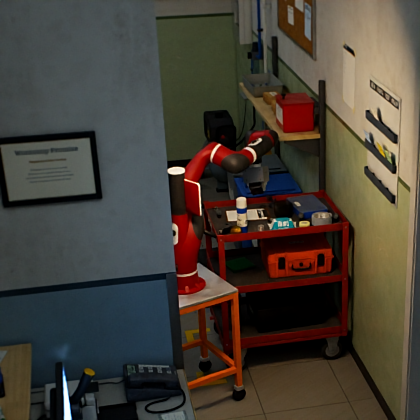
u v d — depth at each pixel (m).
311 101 5.311
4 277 3.151
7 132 2.942
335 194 5.277
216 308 5.466
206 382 4.743
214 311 5.433
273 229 4.917
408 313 4.213
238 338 4.756
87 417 3.074
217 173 7.565
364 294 4.932
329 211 5.151
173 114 8.056
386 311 4.581
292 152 6.251
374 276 4.712
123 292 3.279
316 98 5.444
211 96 8.065
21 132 2.952
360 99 4.591
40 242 3.126
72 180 3.048
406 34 3.851
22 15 2.801
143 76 2.965
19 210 3.061
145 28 2.902
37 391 3.309
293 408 4.858
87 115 2.978
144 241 3.213
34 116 2.940
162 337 3.394
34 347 3.291
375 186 4.517
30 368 3.105
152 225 3.194
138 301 3.308
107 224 3.154
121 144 3.045
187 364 5.264
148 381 3.234
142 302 3.313
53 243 3.139
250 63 7.376
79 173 3.043
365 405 4.875
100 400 3.262
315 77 5.409
